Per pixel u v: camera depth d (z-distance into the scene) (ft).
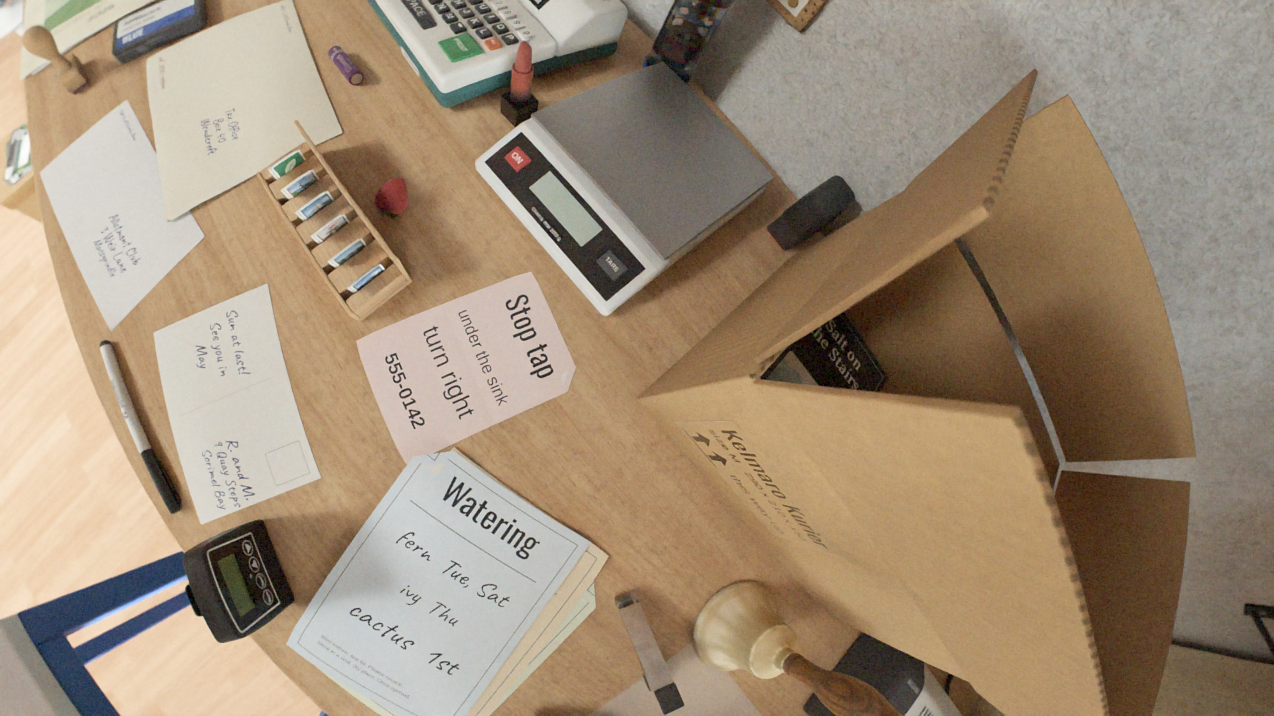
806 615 1.001
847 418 0.316
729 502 0.965
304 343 0.734
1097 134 0.530
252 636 0.563
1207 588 0.631
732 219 1.160
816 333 1.075
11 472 1.526
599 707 0.777
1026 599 0.216
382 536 0.714
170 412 0.590
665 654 0.858
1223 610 0.582
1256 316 0.387
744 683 0.903
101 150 0.562
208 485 0.598
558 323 0.936
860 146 1.027
